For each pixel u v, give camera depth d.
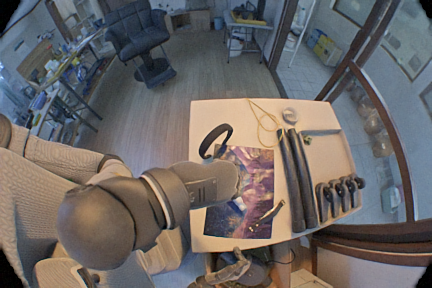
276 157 0.515
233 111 0.600
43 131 1.277
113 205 0.076
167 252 0.487
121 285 0.139
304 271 0.655
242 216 0.426
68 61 0.673
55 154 0.149
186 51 1.845
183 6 1.879
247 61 1.729
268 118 0.588
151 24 1.244
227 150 0.525
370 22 0.252
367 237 0.379
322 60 1.922
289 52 1.933
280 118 0.590
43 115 0.513
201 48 1.876
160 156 1.157
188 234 0.753
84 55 2.241
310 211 0.390
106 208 0.068
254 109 0.607
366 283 0.205
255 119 0.585
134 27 1.141
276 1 0.990
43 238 0.058
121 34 1.099
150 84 1.378
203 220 0.420
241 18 1.229
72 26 1.732
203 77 1.567
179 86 1.505
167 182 0.111
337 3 1.212
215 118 0.584
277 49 1.357
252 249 0.641
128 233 0.074
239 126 0.569
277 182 0.474
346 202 0.394
